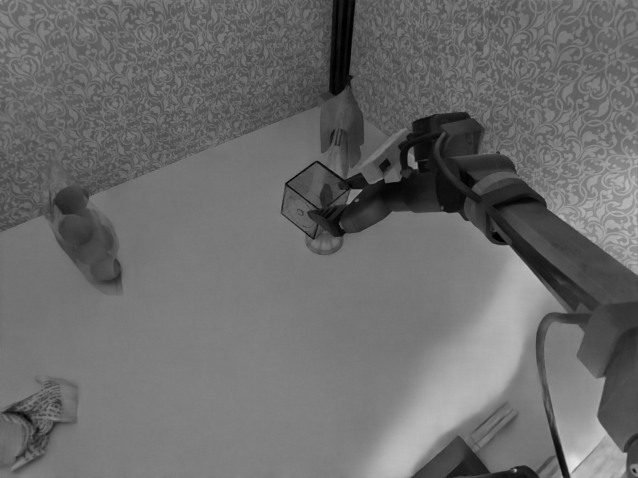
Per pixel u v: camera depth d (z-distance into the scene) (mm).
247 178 909
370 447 554
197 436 564
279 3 824
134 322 679
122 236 801
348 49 969
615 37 503
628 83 514
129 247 783
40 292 718
